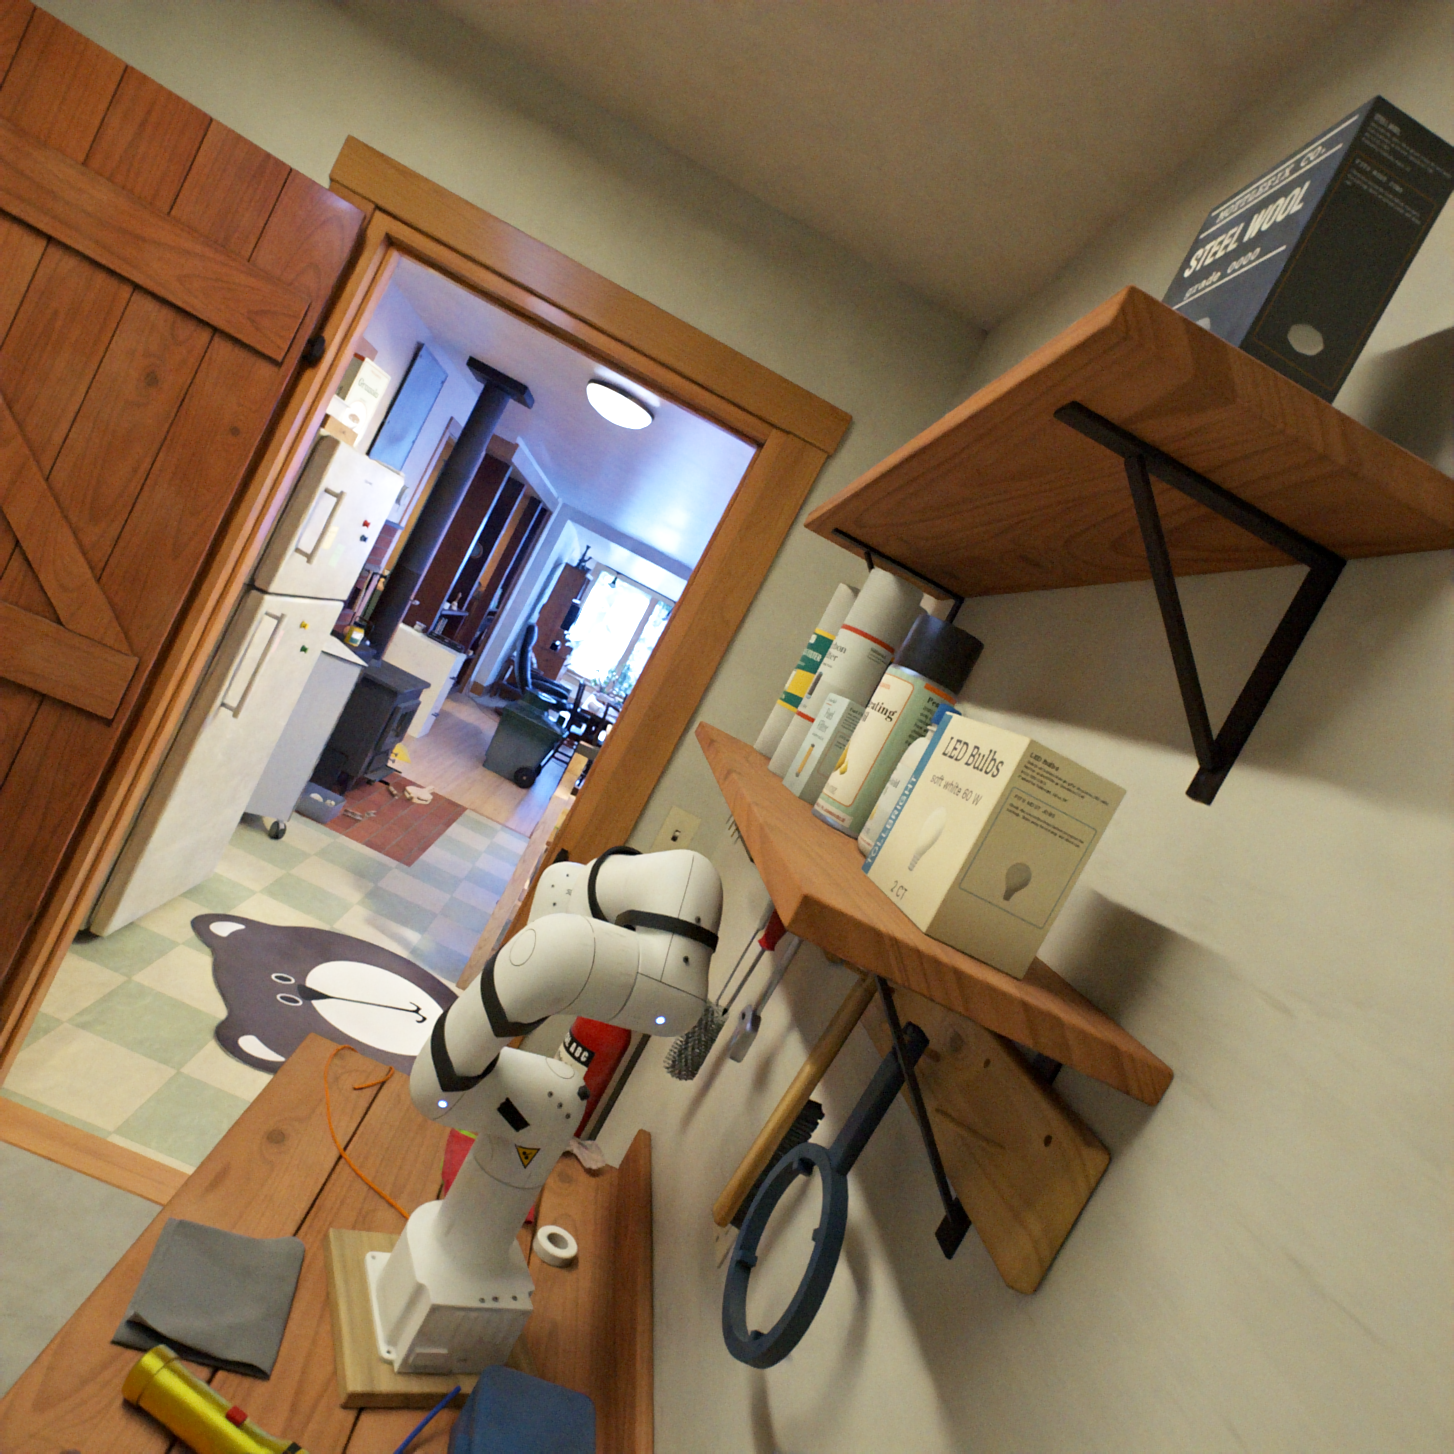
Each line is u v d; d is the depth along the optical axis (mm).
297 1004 3003
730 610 1945
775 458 1934
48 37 1574
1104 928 595
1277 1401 353
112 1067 2336
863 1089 804
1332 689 506
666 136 1820
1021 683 908
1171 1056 487
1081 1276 472
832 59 1375
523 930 789
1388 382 591
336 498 2707
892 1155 704
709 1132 1133
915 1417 537
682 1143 1213
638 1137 1350
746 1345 642
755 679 1981
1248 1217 400
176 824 2865
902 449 809
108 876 2741
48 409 1684
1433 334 573
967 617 1164
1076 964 605
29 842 1827
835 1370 635
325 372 1881
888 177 1587
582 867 1028
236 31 1771
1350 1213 361
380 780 5791
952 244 1686
